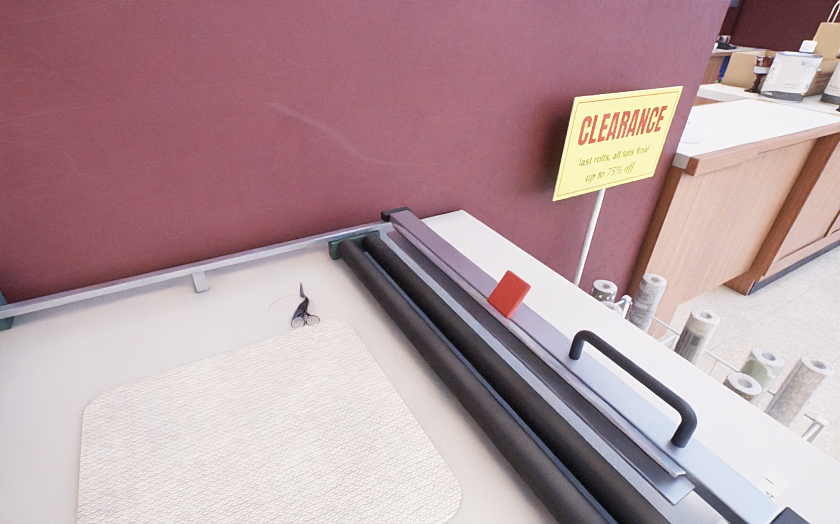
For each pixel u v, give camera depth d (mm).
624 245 1356
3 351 521
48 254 571
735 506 335
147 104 549
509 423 419
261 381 494
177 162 598
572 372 449
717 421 478
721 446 451
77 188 553
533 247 1115
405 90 723
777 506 336
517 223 1037
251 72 593
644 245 1417
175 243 648
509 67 810
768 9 4401
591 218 1104
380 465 413
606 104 908
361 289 658
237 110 606
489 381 485
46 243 564
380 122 727
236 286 651
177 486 388
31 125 502
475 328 593
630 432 373
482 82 795
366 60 666
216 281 660
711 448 449
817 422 1019
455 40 727
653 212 1352
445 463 418
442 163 835
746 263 2142
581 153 941
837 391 1728
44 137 513
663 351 569
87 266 601
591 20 858
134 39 513
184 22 529
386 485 397
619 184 1182
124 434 430
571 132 893
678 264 1549
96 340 543
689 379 529
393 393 487
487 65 783
